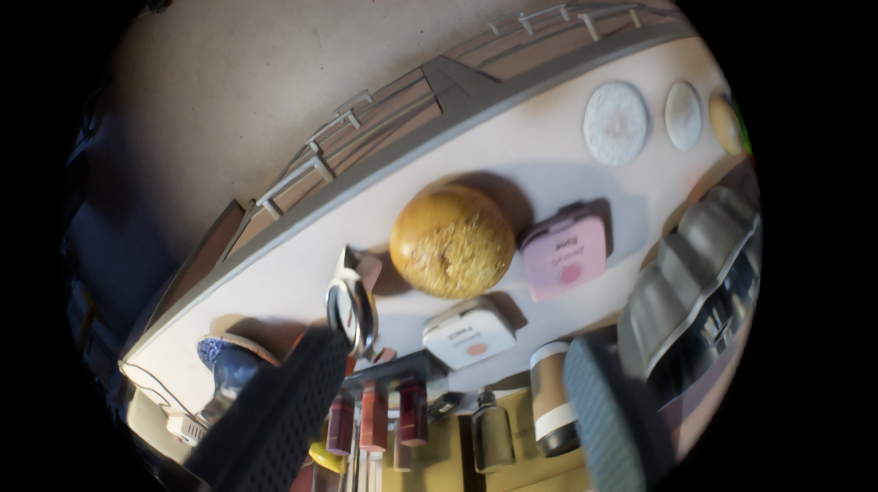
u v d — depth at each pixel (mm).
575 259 199
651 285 185
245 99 892
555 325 263
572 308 251
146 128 890
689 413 226
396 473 324
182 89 833
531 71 176
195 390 367
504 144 174
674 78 135
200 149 975
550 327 264
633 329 205
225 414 52
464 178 186
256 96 890
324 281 229
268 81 866
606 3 405
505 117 165
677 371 246
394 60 853
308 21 765
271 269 223
